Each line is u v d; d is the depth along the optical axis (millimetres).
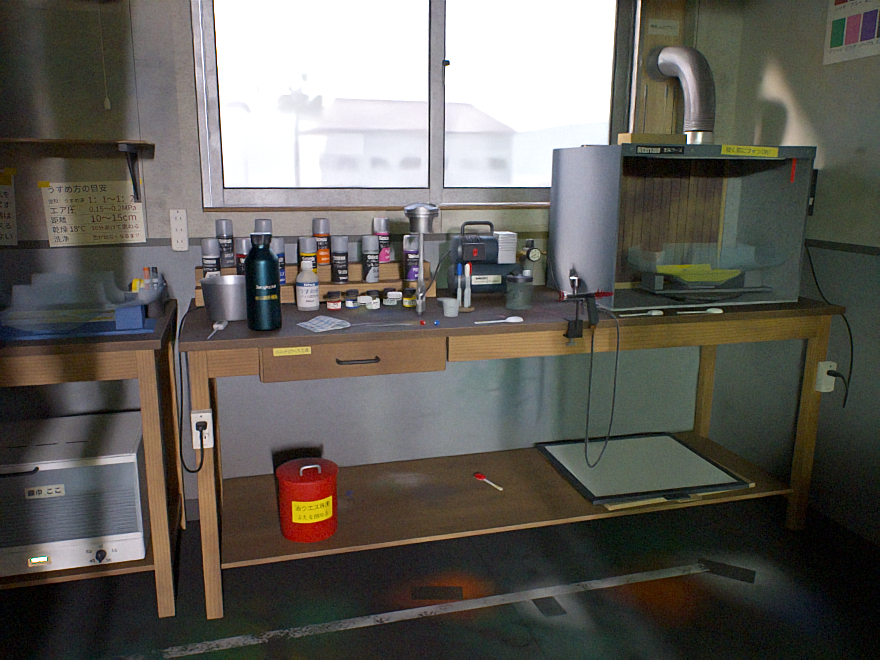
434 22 2266
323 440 2416
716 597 1945
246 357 1724
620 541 2236
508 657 1700
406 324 1839
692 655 1712
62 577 1773
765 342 2473
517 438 2613
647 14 2467
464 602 1914
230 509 2127
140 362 1694
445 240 2381
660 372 2717
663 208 2356
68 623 1816
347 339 1745
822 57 2175
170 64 2052
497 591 1966
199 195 2148
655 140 2140
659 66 2453
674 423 2784
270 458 2380
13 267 2055
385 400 2445
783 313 2075
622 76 2509
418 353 1838
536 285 2484
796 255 2185
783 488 2293
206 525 1781
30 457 1742
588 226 2138
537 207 2431
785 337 2139
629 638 1772
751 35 2462
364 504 2165
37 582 1759
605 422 2699
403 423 2481
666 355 2708
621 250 2350
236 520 2061
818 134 2204
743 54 2505
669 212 2367
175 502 2200
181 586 1980
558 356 2586
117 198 2087
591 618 1850
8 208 2018
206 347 1659
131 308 1725
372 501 2185
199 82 2113
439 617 1850
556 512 2122
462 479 2344
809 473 2271
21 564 1750
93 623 1817
